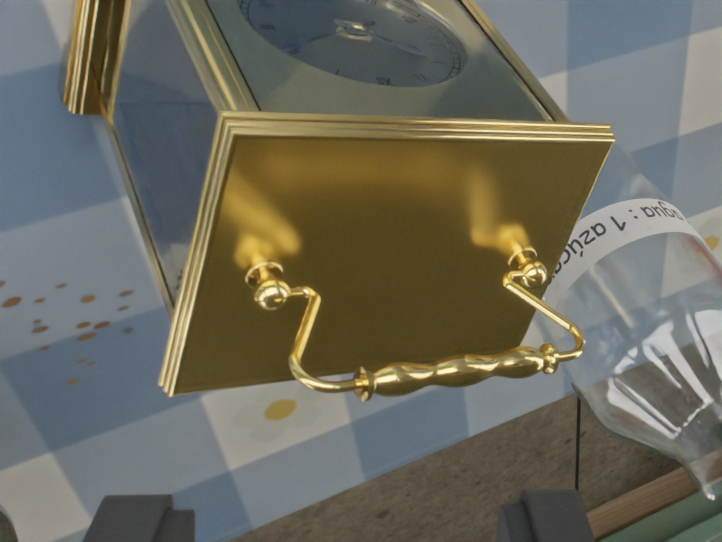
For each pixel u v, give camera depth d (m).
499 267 0.289
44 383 0.416
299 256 0.249
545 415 2.060
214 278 0.240
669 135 0.516
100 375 0.428
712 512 1.890
